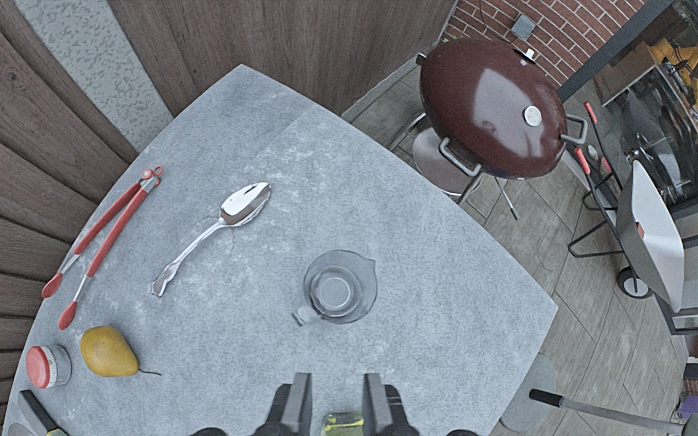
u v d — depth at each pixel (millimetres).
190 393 309
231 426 308
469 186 813
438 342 345
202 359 317
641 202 1054
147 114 392
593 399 1302
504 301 362
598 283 1415
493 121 509
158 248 329
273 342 328
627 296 1444
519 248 1370
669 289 932
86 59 207
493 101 490
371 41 855
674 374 1453
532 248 1381
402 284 351
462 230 369
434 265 358
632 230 895
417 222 364
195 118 359
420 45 1256
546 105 478
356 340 337
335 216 355
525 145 515
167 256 329
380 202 363
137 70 302
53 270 391
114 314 311
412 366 338
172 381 308
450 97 537
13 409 254
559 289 1369
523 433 1233
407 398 332
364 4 621
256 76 378
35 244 313
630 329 1412
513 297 364
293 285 339
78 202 370
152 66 325
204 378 314
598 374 1329
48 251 353
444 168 978
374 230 357
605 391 1320
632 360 1383
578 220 1462
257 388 319
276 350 327
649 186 958
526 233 1389
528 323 361
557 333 1331
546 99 476
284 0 416
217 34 376
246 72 378
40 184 268
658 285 903
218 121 361
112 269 318
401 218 363
